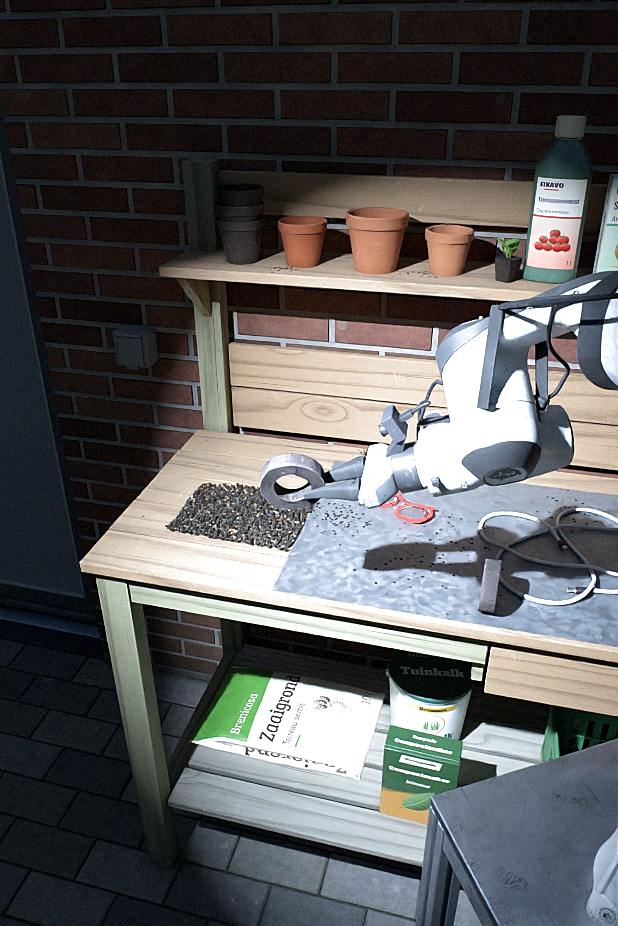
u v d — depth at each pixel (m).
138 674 1.400
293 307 1.592
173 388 1.764
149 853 1.690
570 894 0.837
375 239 1.302
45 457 2.162
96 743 2.014
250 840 1.764
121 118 1.497
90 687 2.192
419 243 1.460
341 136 1.402
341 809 1.582
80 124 1.520
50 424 2.083
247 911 1.616
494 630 1.119
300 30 1.334
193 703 2.139
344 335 1.591
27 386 2.056
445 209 1.380
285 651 2.001
